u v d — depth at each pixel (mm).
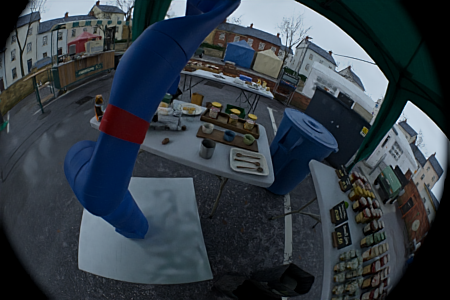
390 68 436
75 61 2044
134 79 125
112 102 117
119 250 236
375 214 349
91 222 257
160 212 384
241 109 2818
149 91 143
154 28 125
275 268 570
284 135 1120
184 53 161
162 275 224
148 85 138
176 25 133
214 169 619
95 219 272
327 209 520
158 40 127
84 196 99
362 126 1526
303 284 399
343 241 312
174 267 254
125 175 153
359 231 376
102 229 260
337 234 372
